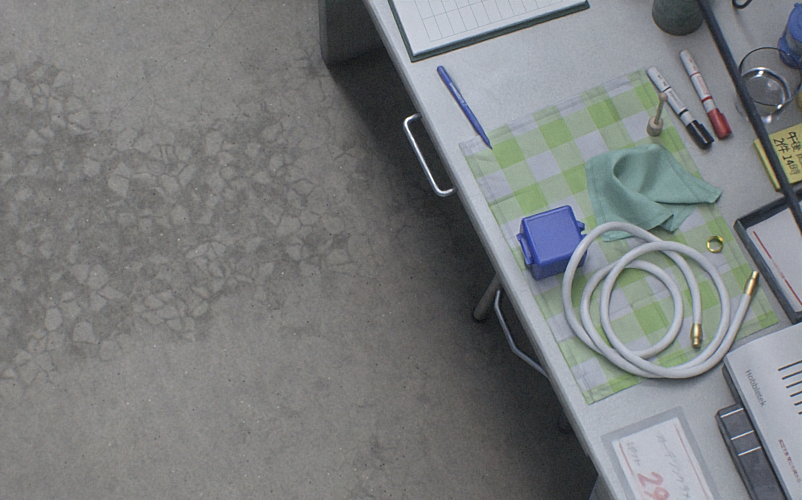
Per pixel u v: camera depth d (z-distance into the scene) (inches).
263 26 141.80
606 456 101.77
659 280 105.09
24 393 132.15
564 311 103.25
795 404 99.70
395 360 133.20
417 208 137.04
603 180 106.07
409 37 109.49
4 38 141.27
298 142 138.69
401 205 137.11
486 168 107.23
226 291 134.79
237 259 135.61
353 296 134.76
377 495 129.97
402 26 109.81
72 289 134.74
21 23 141.70
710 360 103.06
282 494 129.93
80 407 131.85
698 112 108.57
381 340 133.68
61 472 130.30
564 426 130.73
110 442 131.04
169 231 136.27
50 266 135.30
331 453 130.92
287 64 140.78
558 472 130.62
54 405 131.88
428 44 109.36
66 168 137.83
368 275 135.30
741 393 101.05
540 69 109.38
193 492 129.92
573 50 109.81
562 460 130.91
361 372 132.89
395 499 129.89
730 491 101.20
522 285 104.97
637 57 109.70
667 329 104.14
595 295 104.76
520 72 109.31
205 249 135.84
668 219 105.45
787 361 100.50
